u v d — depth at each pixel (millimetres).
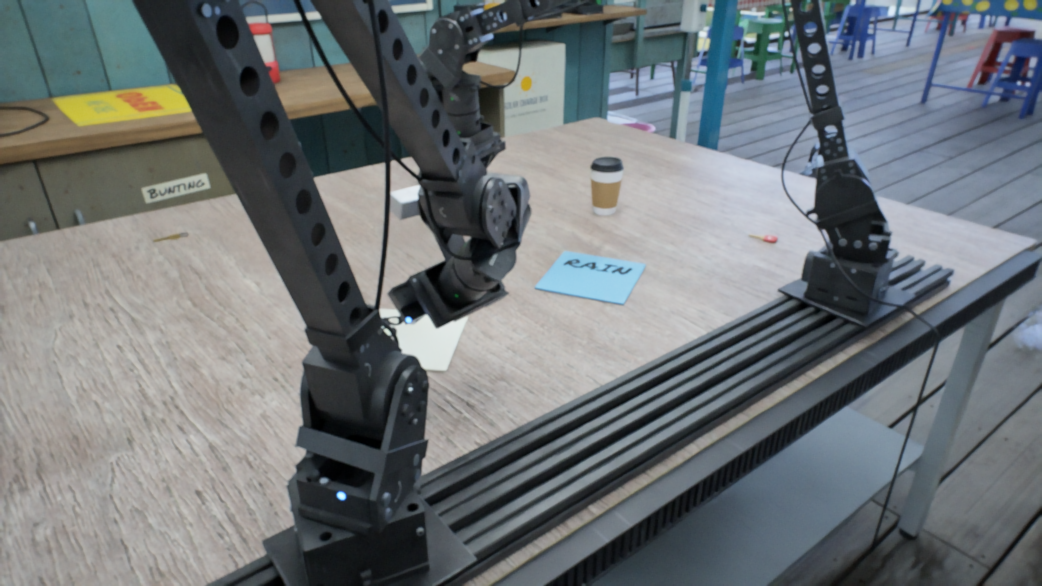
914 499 1599
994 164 4057
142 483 753
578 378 920
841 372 938
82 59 1786
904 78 6122
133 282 1159
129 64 1852
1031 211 3428
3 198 1453
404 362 565
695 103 5397
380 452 540
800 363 909
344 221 1390
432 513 664
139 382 914
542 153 1786
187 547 678
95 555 671
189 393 893
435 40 1062
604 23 2817
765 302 1100
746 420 847
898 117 4990
